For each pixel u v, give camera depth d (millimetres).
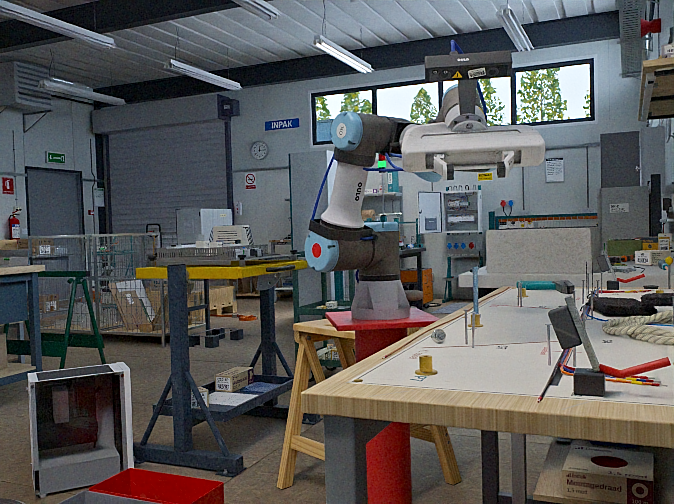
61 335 4735
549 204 8635
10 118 9920
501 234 1974
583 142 8433
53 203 10713
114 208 11548
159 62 9864
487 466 1996
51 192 10679
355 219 1317
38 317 4149
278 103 10197
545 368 756
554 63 8553
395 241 1413
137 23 7049
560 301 1392
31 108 9751
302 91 10021
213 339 5896
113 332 6230
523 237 1945
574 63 8454
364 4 7592
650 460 1985
